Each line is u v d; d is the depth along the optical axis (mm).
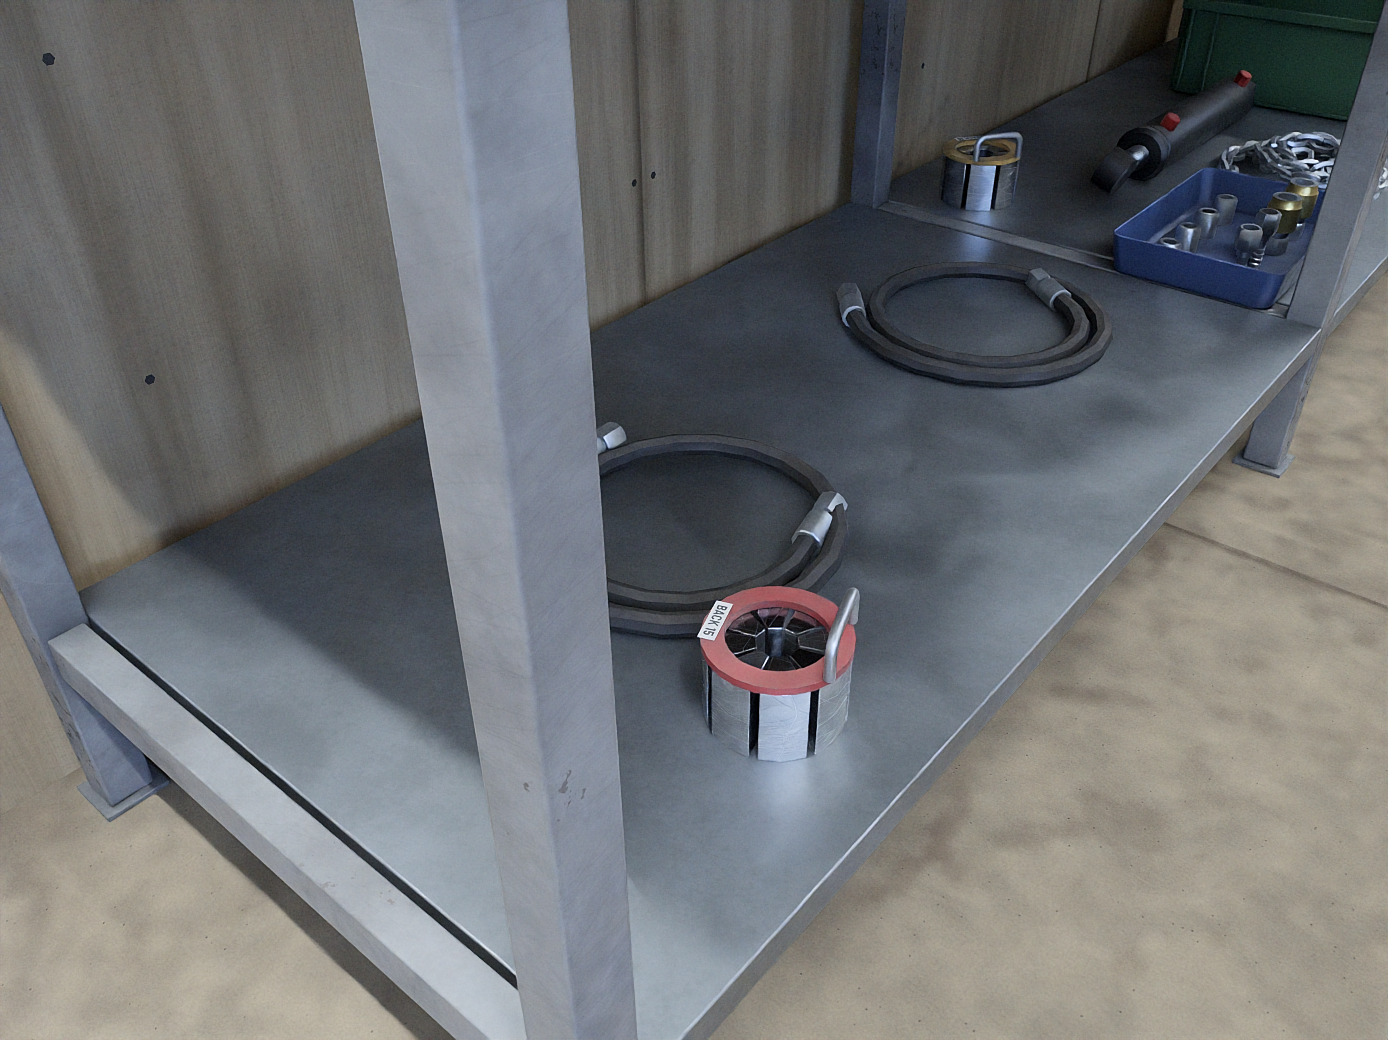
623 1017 558
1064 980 860
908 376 1212
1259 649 1147
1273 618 1185
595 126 1236
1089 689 1106
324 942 895
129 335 930
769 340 1282
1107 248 1473
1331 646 1149
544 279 333
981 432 1120
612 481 1060
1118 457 1081
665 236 1392
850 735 802
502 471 352
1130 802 994
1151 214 1464
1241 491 1368
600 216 1293
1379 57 1138
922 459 1083
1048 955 877
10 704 969
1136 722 1070
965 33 1751
